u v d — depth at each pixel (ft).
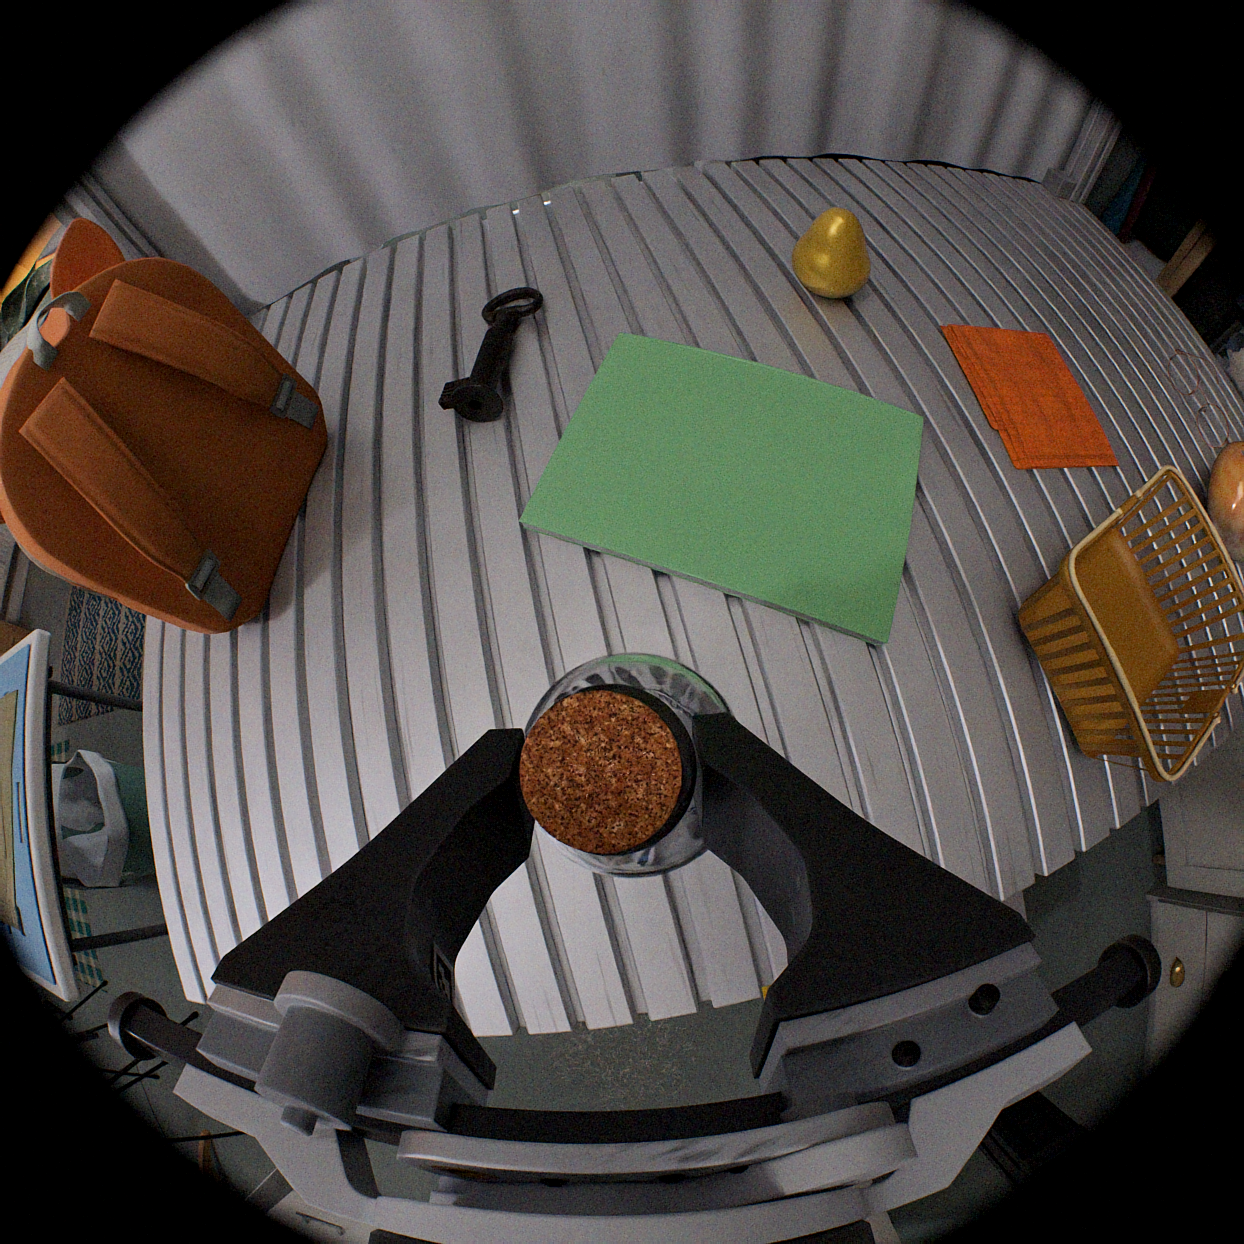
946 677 0.849
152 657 1.058
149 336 0.529
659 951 0.763
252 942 0.183
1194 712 0.546
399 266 1.380
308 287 1.445
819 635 0.892
